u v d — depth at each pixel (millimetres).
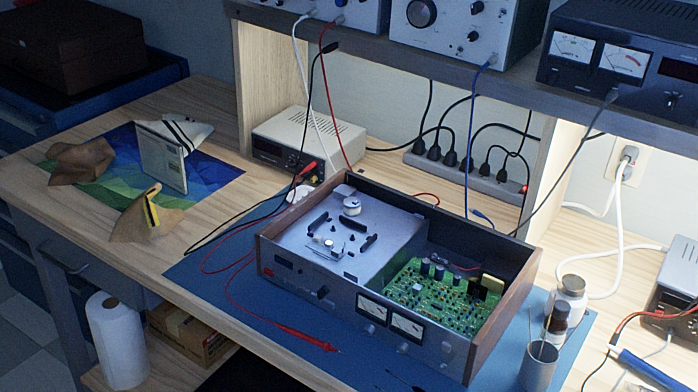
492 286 1080
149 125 1553
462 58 1022
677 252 1077
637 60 868
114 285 1254
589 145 1275
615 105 937
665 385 957
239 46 1317
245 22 1249
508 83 984
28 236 1397
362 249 1073
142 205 1207
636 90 888
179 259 1165
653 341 1047
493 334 954
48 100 1618
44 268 1543
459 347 906
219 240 1211
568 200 1361
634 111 923
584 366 996
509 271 1080
